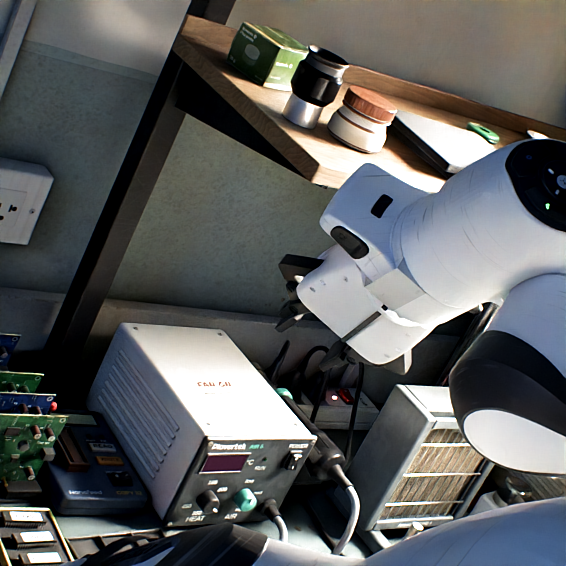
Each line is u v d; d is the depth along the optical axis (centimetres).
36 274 131.6
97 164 127.4
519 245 75.0
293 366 157.9
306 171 96.9
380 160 105.2
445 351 173.4
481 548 25.0
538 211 73.3
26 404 115.3
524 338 75.3
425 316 86.3
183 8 121.9
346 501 137.9
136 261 137.9
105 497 119.2
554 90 158.2
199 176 135.5
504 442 75.0
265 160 139.2
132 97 124.9
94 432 128.4
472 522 27.1
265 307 153.4
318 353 159.0
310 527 135.6
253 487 126.5
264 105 104.1
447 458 137.4
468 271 79.1
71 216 129.6
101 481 121.2
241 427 122.7
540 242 74.3
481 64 148.4
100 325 136.3
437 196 80.6
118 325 137.8
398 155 109.6
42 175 121.3
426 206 82.9
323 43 133.8
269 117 101.6
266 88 109.7
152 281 140.9
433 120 120.7
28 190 121.2
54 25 115.6
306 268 96.5
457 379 76.9
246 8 125.9
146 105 126.4
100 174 128.4
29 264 130.3
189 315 142.8
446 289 82.4
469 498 143.9
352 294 92.2
